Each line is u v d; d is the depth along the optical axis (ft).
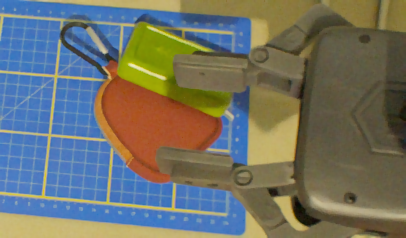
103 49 1.628
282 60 1.110
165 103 1.581
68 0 1.756
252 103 1.663
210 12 1.731
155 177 1.521
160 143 1.538
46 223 1.607
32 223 1.608
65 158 1.637
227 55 1.159
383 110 0.993
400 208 0.946
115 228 1.597
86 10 1.737
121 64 1.541
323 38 1.056
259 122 1.650
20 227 1.607
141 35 1.596
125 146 1.542
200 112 1.582
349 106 1.006
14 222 1.610
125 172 1.622
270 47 1.142
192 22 1.716
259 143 1.636
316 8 1.150
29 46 1.717
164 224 1.586
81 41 1.715
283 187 1.089
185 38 1.705
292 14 1.720
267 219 1.046
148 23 1.720
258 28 1.714
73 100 1.675
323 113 1.014
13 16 1.741
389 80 1.003
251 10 1.728
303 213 1.098
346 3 1.722
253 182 1.056
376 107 0.998
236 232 1.574
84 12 1.736
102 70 1.603
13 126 1.663
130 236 1.590
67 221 1.606
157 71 1.522
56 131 1.656
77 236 1.596
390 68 1.010
